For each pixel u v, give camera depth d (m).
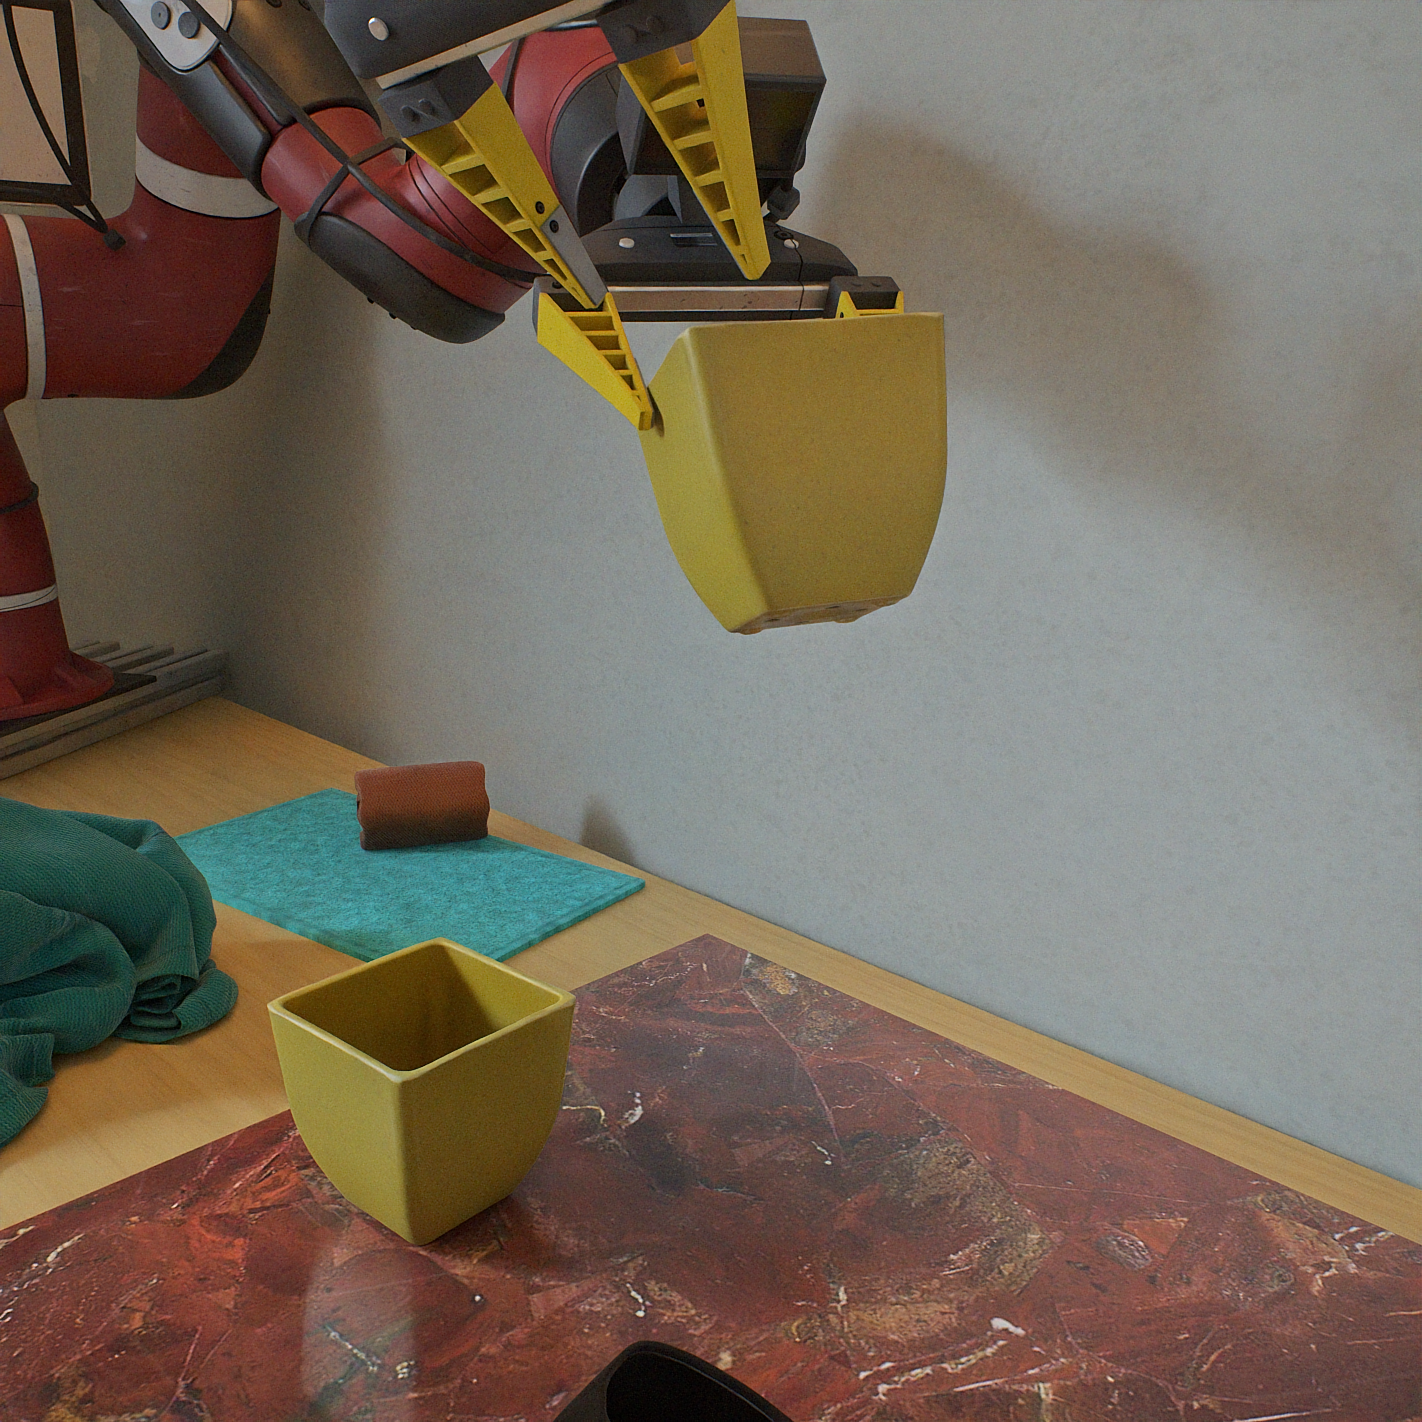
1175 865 0.642
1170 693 0.627
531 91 0.597
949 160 0.658
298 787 1.039
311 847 0.904
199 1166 0.556
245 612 1.303
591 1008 0.694
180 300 1.003
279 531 1.222
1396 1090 0.586
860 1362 0.453
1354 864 0.581
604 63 0.560
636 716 0.909
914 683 0.734
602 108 0.541
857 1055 0.651
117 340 0.992
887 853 0.771
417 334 1.009
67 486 1.576
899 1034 0.671
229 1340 0.459
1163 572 0.619
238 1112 0.598
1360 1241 0.518
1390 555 0.547
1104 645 0.647
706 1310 0.476
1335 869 0.587
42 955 0.632
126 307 0.987
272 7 0.658
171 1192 0.538
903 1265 0.501
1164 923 0.652
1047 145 0.620
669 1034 0.668
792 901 0.834
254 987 0.715
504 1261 0.501
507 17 0.322
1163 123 0.580
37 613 1.088
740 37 0.464
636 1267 0.498
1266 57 0.545
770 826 0.836
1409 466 0.535
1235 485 0.587
